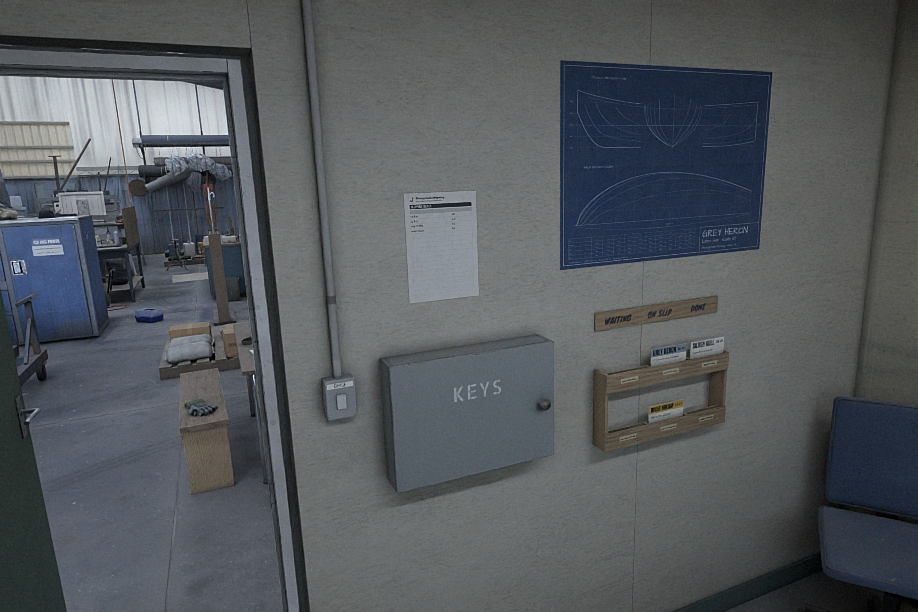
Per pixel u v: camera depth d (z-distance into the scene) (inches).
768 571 96.53
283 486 60.36
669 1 68.78
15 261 264.16
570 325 71.62
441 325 64.69
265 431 59.92
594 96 67.04
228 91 52.93
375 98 57.37
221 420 131.57
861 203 88.97
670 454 82.52
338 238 58.43
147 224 654.13
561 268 69.53
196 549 114.06
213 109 660.42
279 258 56.52
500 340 67.56
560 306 70.52
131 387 210.36
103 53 47.64
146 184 600.60
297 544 66.59
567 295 70.63
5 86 583.30
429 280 63.09
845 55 81.88
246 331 165.99
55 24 46.44
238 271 373.30
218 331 288.98
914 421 82.94
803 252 85.83
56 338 276.88
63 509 130.28
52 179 611.86
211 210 293.95
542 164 66.03
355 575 66.12
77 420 181.38
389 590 68.25
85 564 110.64
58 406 193.98
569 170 67.51
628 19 67.03
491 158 63.42
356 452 63.42
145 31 48.89
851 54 82.31
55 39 47.05
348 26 55.17
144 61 48.85
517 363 65.04
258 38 52.34
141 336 284.38
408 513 67.38
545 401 66.07
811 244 86.20
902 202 86.97
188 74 51.44
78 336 280.33
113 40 48.14
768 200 81.08
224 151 672.93
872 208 90.20
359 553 65.81
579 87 66.06
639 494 81.54
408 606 69.71
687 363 76.88
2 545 69.96
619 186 70.69
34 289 269.01
